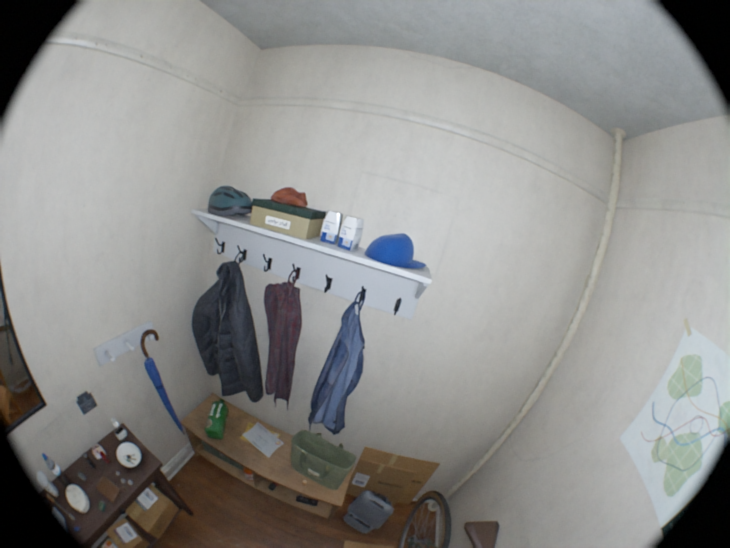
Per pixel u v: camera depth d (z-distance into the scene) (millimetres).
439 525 1106
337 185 1007
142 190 670
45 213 247
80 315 460
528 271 928
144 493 523
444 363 1089
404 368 1132
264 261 1130
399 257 843
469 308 1013
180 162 817
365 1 510
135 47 298
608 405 519
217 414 1168
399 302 991
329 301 1128
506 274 951
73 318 423
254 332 1123
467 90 809
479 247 952
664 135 331
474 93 807
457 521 992
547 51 457
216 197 923
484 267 965
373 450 1299
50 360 280
